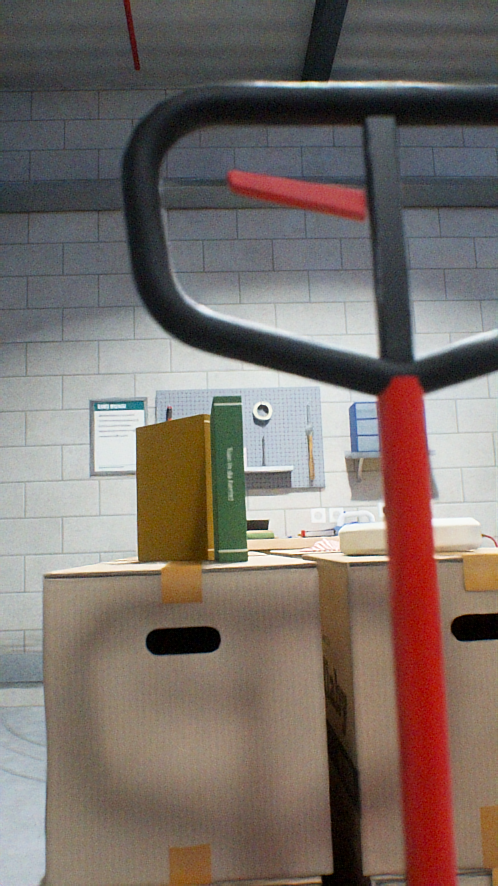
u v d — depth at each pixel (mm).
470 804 749
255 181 479
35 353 3995
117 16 3693
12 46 3880
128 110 4250
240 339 453
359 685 766
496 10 3735
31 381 3970
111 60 4040
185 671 766
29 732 3177
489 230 4246
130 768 746
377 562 788
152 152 472
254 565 790
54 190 3866
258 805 749
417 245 4207
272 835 745
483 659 772
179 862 735
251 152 4247
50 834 731
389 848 741
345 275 4156
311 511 3927
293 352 454
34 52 3939
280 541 3185
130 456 3927
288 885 730
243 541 891
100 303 4058
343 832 882
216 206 4137
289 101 482
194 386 4011
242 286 4115
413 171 4280
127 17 3451
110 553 3848
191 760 751
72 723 750
